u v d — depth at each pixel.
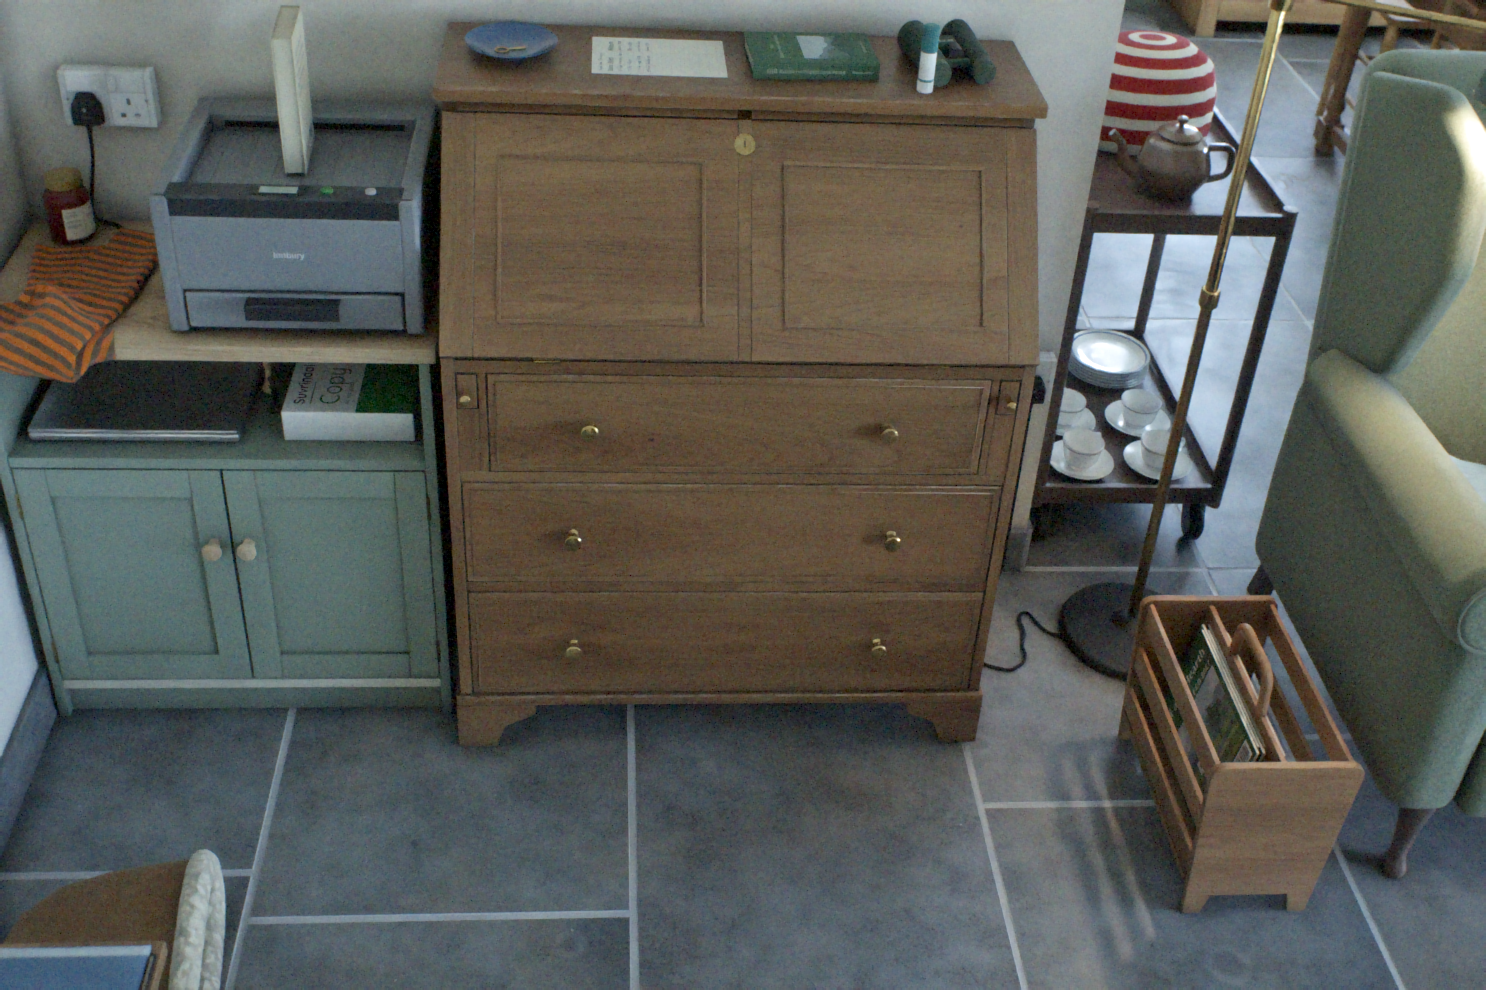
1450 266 2.491
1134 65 3.102
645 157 2.377
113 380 2.620
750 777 2.753
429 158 2.467
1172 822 2.591
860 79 2.437
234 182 2.385
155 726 2.764
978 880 2.600
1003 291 2.416
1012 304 2.416
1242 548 3.372
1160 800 2.647
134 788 2.648
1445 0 4.268
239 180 2.387
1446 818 2.776
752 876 2.578
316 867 2.538
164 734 2.750
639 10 2.564
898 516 2.572
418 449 2.557
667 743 2.807
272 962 2.389
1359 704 2.607
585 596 2.616
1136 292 4.260
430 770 2.721
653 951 2.448
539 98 2.337
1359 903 2.613
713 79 2.404
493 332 2.339
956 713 2.814
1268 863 2.518
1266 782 2.414
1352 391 2.656
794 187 2.395
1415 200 2.544
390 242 2.335
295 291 2.377
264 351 2.386
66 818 2.587
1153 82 3.101
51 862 2.514
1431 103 2.495
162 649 2.714
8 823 2.547
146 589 2.641
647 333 2.360
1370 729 2.570
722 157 2.388
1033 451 3.106
